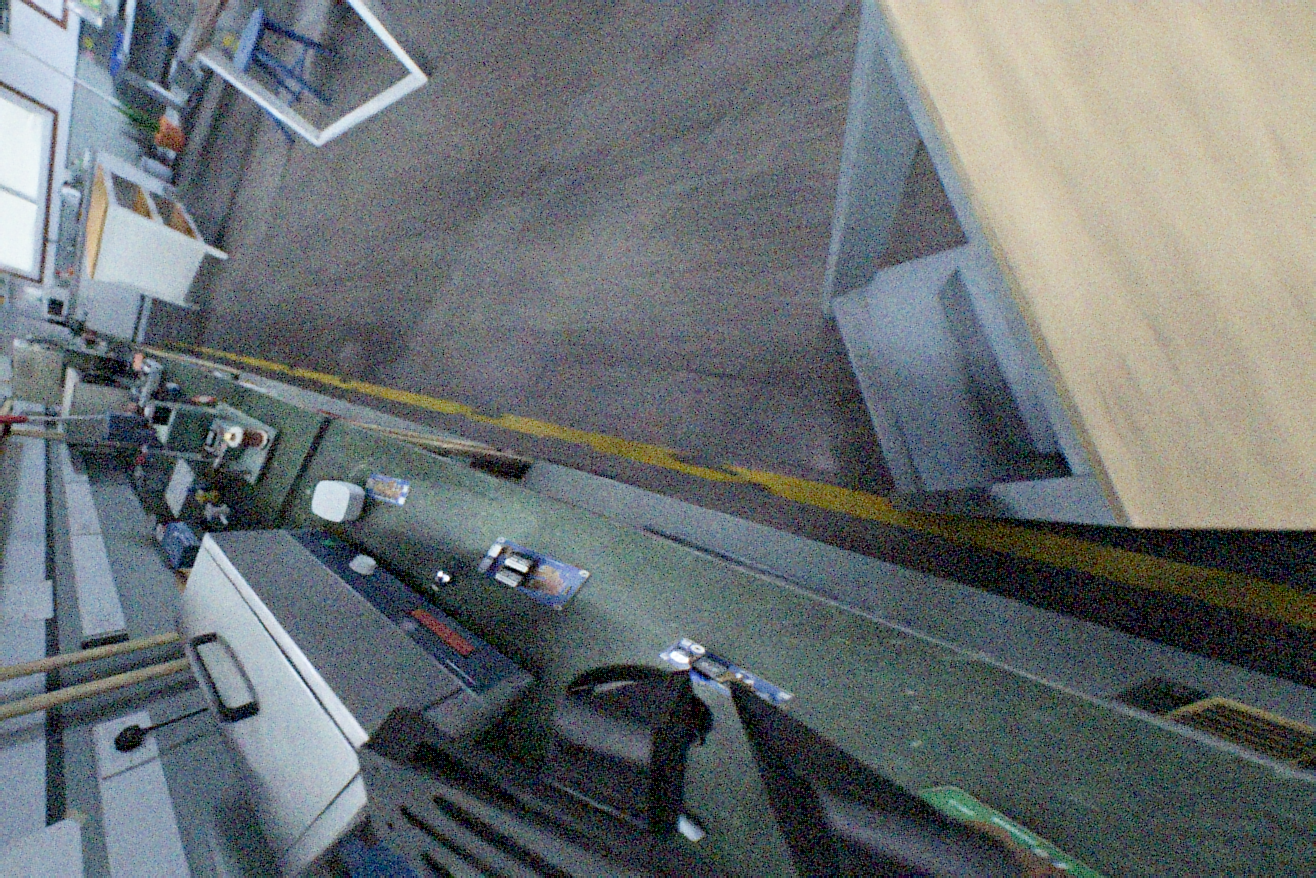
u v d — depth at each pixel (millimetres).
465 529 370
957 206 217
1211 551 417
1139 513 160
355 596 359
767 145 703
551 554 308
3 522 1117
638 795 85
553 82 1021
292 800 253
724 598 231
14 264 4280
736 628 226
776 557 589
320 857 235
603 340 884
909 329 498
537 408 988
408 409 1328
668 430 781
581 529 293
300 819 245
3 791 503
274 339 2132
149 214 2610
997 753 164
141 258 2642
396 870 389
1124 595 448
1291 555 391
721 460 718
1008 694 163
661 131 829
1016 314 196
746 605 224
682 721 120
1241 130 152
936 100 206
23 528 1112
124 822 482
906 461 499
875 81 271
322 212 1850
